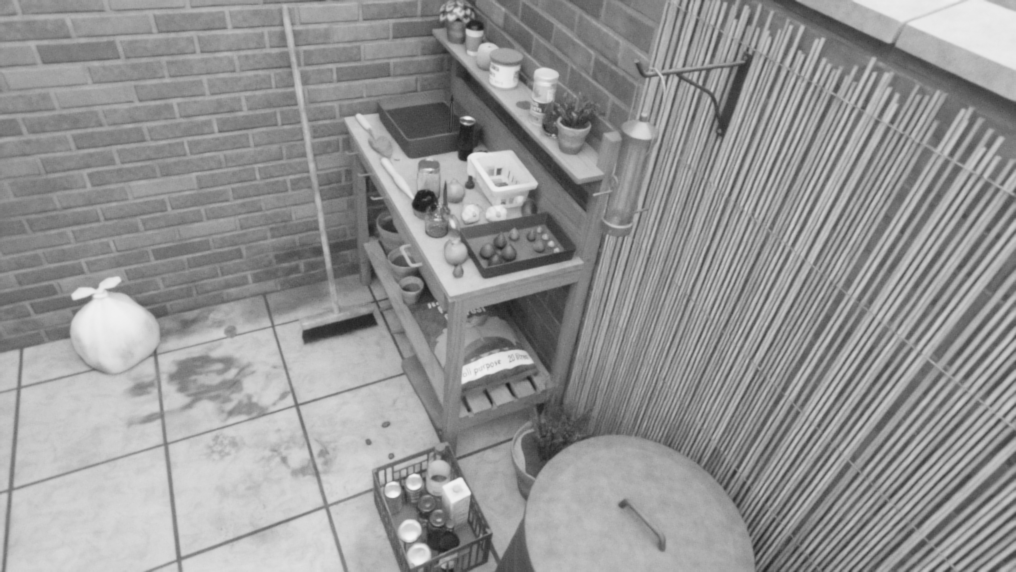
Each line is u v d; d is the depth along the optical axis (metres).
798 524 1.476
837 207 1.173
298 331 2.791
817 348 1.292
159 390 2.494
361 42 2.403
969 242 0.982
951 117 0.985
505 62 2.026
